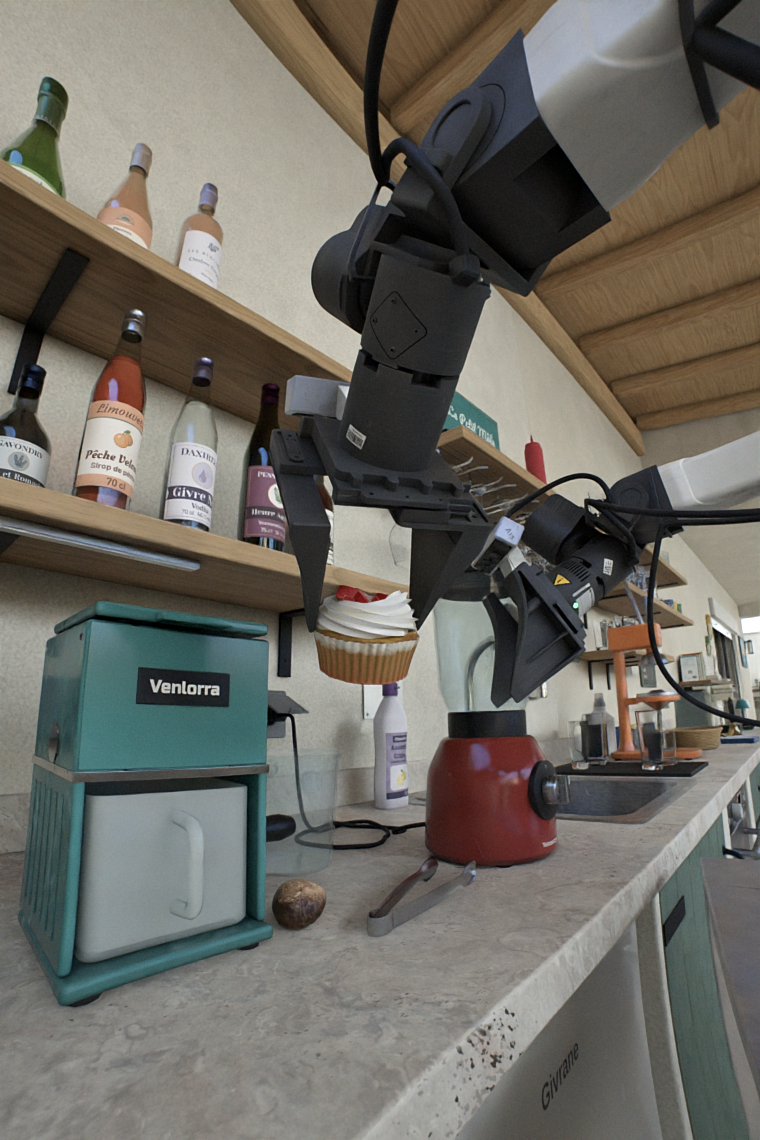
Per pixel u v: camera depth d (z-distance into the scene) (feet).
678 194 6.280
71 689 1.139
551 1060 1.229
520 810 1.871
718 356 9.393
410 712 4.024
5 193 1.713
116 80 3.017
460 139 0.656
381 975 1.058
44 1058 0.792
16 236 1.879
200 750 1.233
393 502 0.890
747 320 8.408
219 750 1.268
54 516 1.640
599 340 9.252
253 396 3.067
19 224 1.830
